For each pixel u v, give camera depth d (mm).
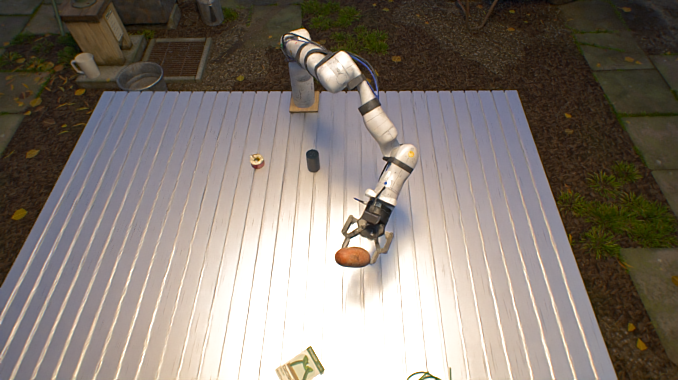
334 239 1390
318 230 1412
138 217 1460
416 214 1441
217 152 1628
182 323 1237
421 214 1440
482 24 3364
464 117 1709
